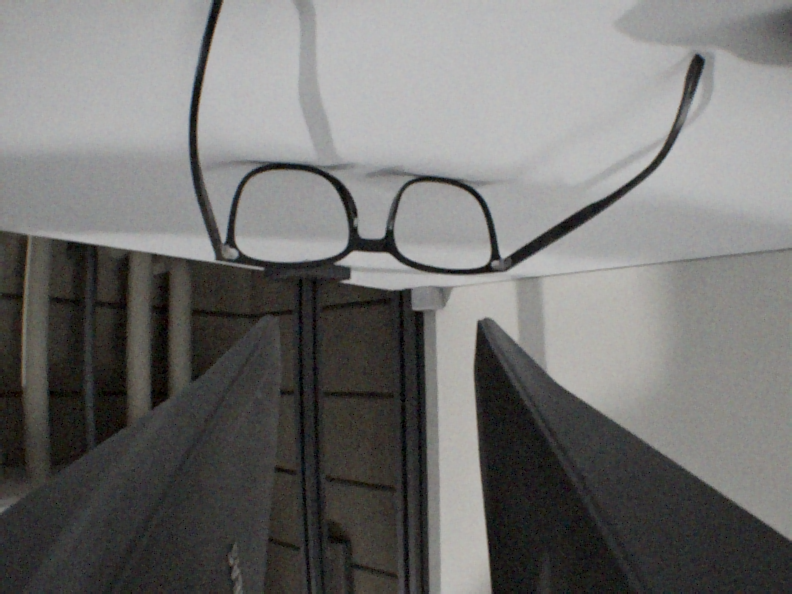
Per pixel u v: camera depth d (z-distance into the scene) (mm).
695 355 488
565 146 231
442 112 199
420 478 655
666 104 184
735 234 388
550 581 61
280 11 132
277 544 1063
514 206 325
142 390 802
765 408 440
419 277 587
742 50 140
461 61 162
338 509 966
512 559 77
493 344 92
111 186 258
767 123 189
